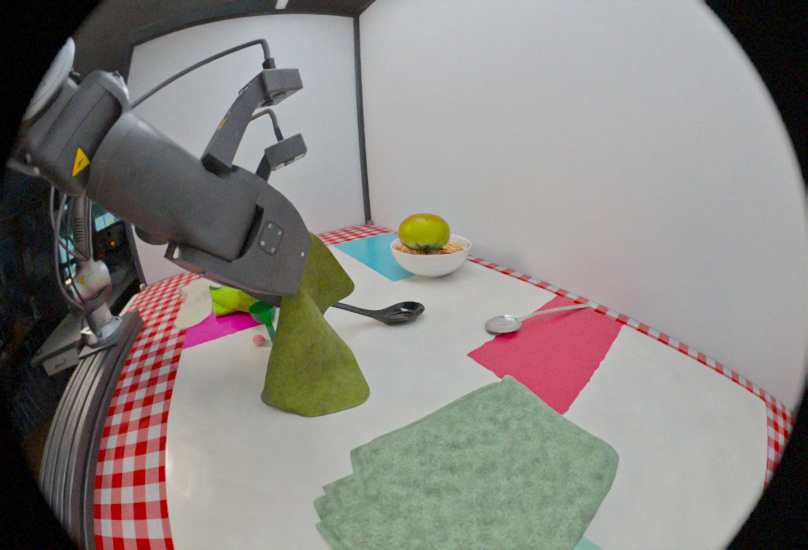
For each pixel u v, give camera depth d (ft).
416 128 2.222
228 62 1.771
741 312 0.474
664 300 0.929
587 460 0.443
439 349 1.104
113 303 2.870
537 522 0.351
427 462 0.531
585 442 0.487
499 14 1.053
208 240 0.475
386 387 0.925
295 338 0.833
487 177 1.781
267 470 0.592
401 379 0.957
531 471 0.475
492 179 1.750
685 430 0.446
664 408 0.576
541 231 1.552
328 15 2.068
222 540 0.341
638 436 0.532
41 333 4.285
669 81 0.485
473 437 0.591
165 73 1.355
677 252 0.813
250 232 0.637
